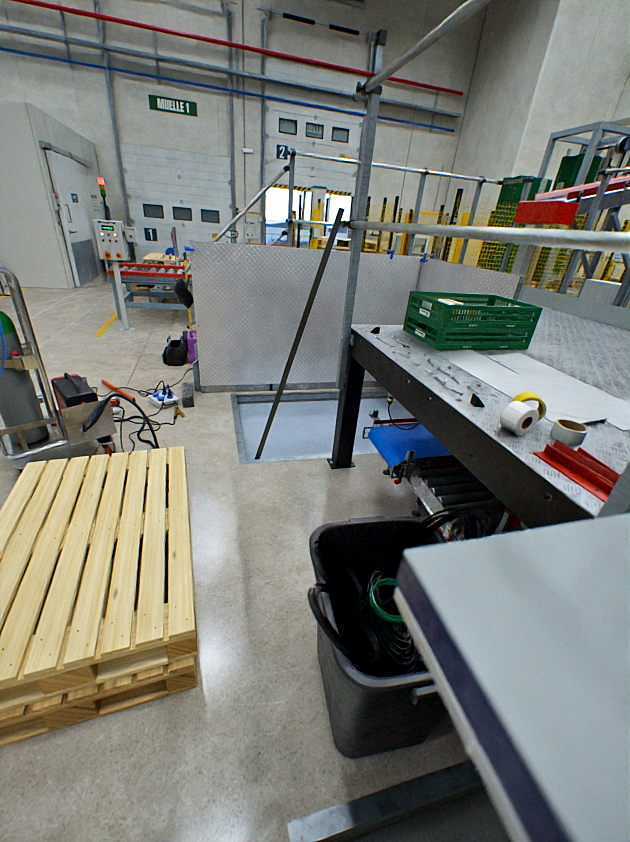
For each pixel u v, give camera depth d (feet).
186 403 11.191
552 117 30.965
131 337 16.494
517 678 1.071
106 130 31.401
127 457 6.819
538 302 11.944
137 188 33.640
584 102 31.042
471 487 6.379
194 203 35.309
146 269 19.659
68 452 8.535
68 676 3.791
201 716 4.253
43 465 6.412
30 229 22.675
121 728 4.096
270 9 30.323
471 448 4.024
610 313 9.806
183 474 6.501
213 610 5.407
